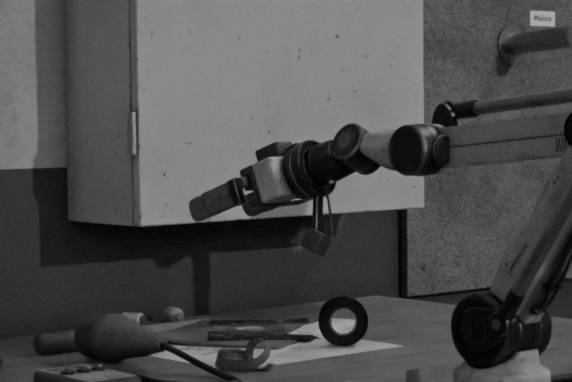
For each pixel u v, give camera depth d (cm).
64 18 227.9
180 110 218.9
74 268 230.8
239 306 251.2
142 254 238.5
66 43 227.8
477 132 164.8
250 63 226.7
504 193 288.2
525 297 157.0
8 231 223.4
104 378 167.5
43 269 227.4
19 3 223.4
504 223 288.5
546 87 294.7
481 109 168.7
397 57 245.9
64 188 229.2
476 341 158.7
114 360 196.2
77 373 170.9
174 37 217.8
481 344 158.2
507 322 154.1
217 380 183.1
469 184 282.1
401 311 245.4
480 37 282.6
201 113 221.3
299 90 233.0
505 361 158.9
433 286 277.0
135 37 214.1
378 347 207.4
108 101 219.9
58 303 229.2
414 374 190.1
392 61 245.2
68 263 230.1
